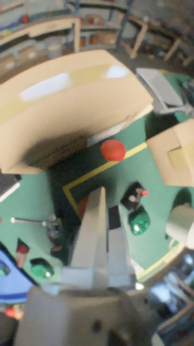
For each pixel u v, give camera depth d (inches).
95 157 11.13
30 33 16.30
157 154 10.84
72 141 7.09
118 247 3.52
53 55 34.94
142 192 10.81
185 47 37.14
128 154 11.55
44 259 9.65
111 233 4.23
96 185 10.94
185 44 34.65
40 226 9.97
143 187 11.04
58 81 5.58
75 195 10.64
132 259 10.50
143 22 20.59
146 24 20.76
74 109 5.57
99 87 5.87
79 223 10.48
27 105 5.25
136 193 10.90
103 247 2.47
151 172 11.77
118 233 4.02
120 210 4.95
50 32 28.79
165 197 11.81
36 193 10.20
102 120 6.17
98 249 2.28
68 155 10.24
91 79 5.85
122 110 6.09
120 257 3.14
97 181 10.98
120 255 3.21
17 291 8.29
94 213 3.41
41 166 8.10
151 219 11.40
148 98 6.33
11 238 9.37
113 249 3.57
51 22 15.15
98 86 5.87
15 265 8.81
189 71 61.32
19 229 9.62
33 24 12.95
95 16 22.37
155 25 21.25
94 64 6.08
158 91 13.06
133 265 10.40
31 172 8.28
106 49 48.05
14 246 9.31
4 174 8.90
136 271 10.38
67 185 10.61
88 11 20.39
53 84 5.53
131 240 10.95
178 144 7.63
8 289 8.07
